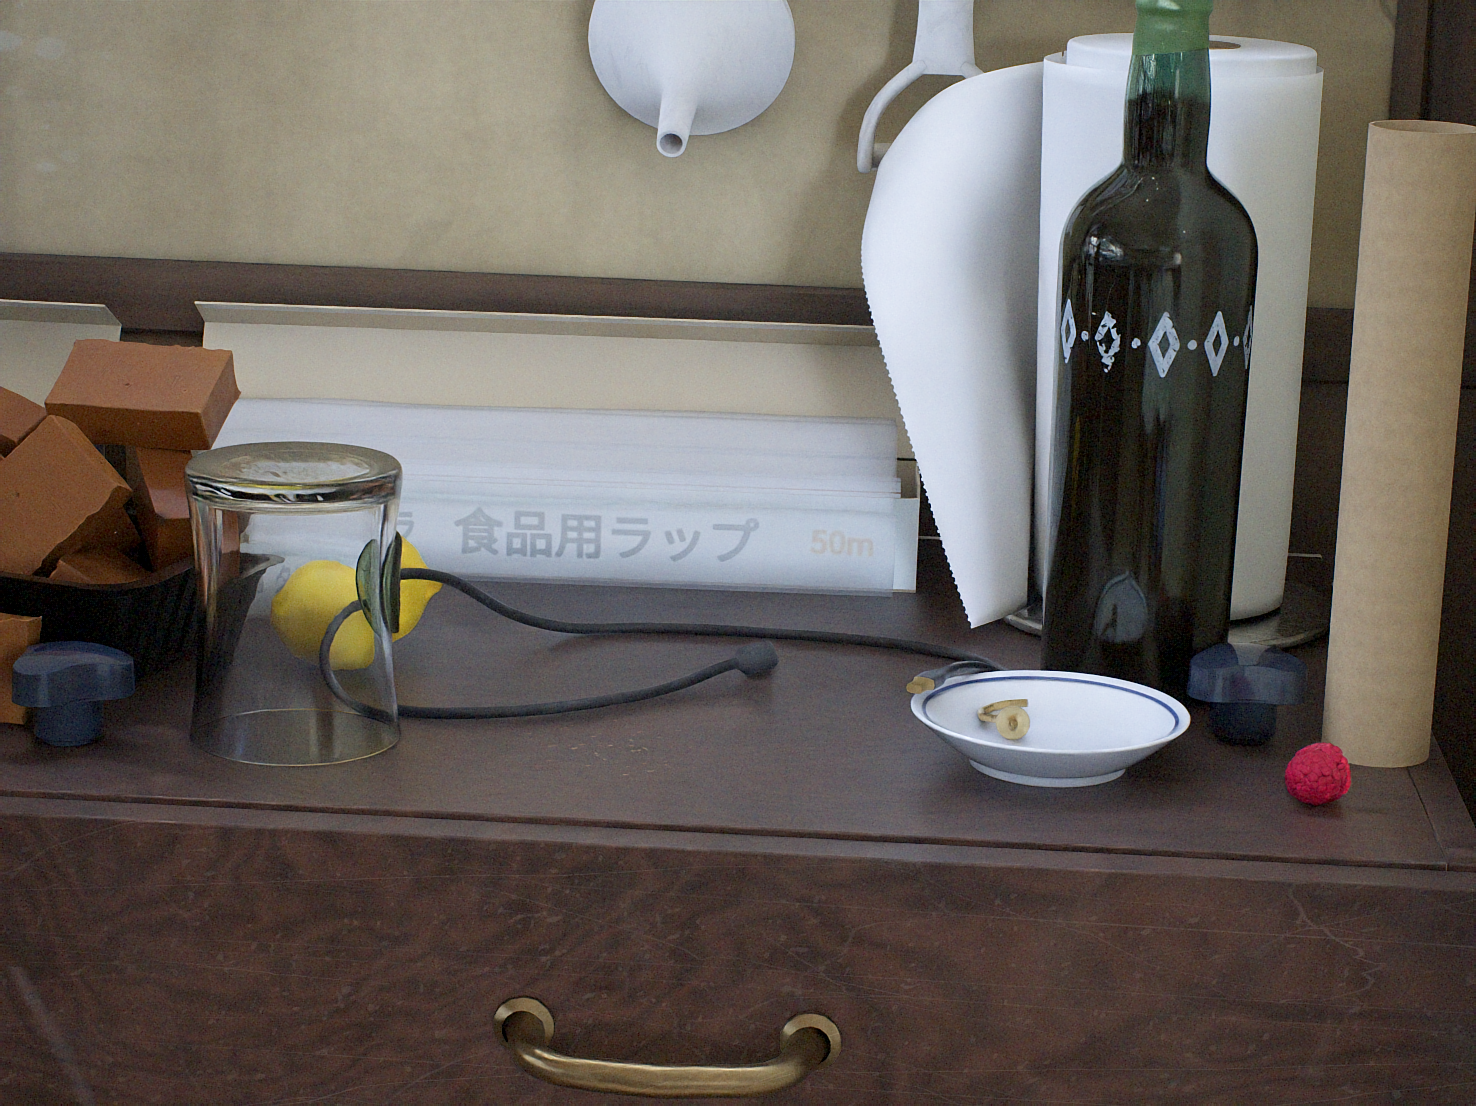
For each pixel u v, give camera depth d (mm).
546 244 1575
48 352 1555
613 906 1160
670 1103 1177
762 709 1310
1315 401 1568
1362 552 1246
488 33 1553
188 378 1358
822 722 1295
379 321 1537
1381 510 1239
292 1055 1182
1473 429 1561
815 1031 1159
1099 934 1150
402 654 1370
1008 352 1458
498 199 1572
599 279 1572
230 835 1163
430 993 1173
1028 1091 1166
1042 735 1259
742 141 1557
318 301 1582
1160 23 1278
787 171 1559
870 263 1427
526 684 1333
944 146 1425
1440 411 1230
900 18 1538
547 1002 1170
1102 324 1288
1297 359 1421
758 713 1304
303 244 1583
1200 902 1145
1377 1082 1156
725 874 1154
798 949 1159
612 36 1509
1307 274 1420
